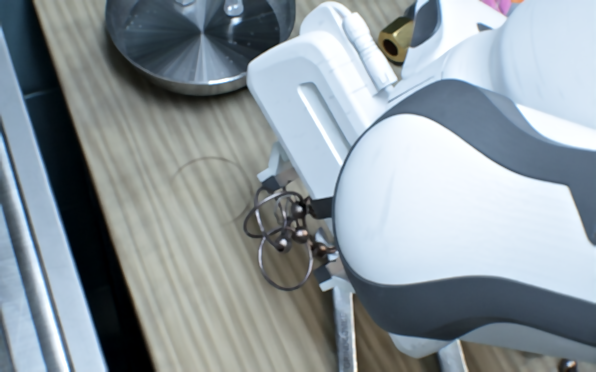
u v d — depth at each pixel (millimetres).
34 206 765
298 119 616
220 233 783
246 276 765
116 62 864
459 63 511
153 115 837
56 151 1167
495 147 365
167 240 778
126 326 1455
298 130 620
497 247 353
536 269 341
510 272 349
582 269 328
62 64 860
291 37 885
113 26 839
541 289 339
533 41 465
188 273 764
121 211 789
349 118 587
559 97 458
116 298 1378
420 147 383
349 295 754
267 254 775
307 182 631
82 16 888
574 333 331
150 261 768
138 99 845
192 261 769
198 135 829
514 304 348
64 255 745
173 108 841
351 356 729
